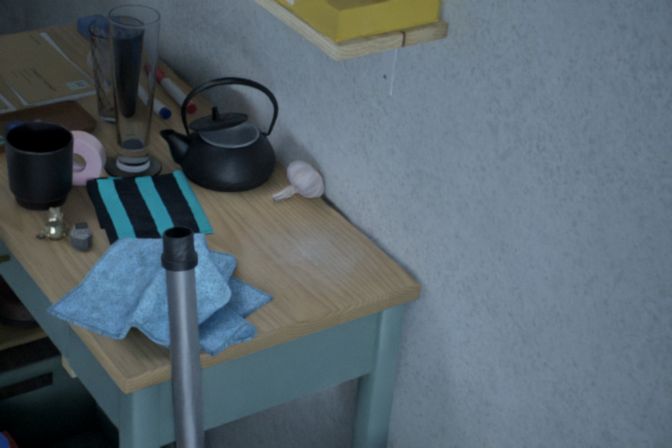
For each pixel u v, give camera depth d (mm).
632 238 1406
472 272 1649
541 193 1508
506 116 1527
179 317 1496
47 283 1662
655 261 1386
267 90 1856
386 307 1705
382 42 1529
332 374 1741
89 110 2026
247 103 2011
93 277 1659
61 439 2607
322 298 1678
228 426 2329
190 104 2034
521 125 1510
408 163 1706
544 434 1606
